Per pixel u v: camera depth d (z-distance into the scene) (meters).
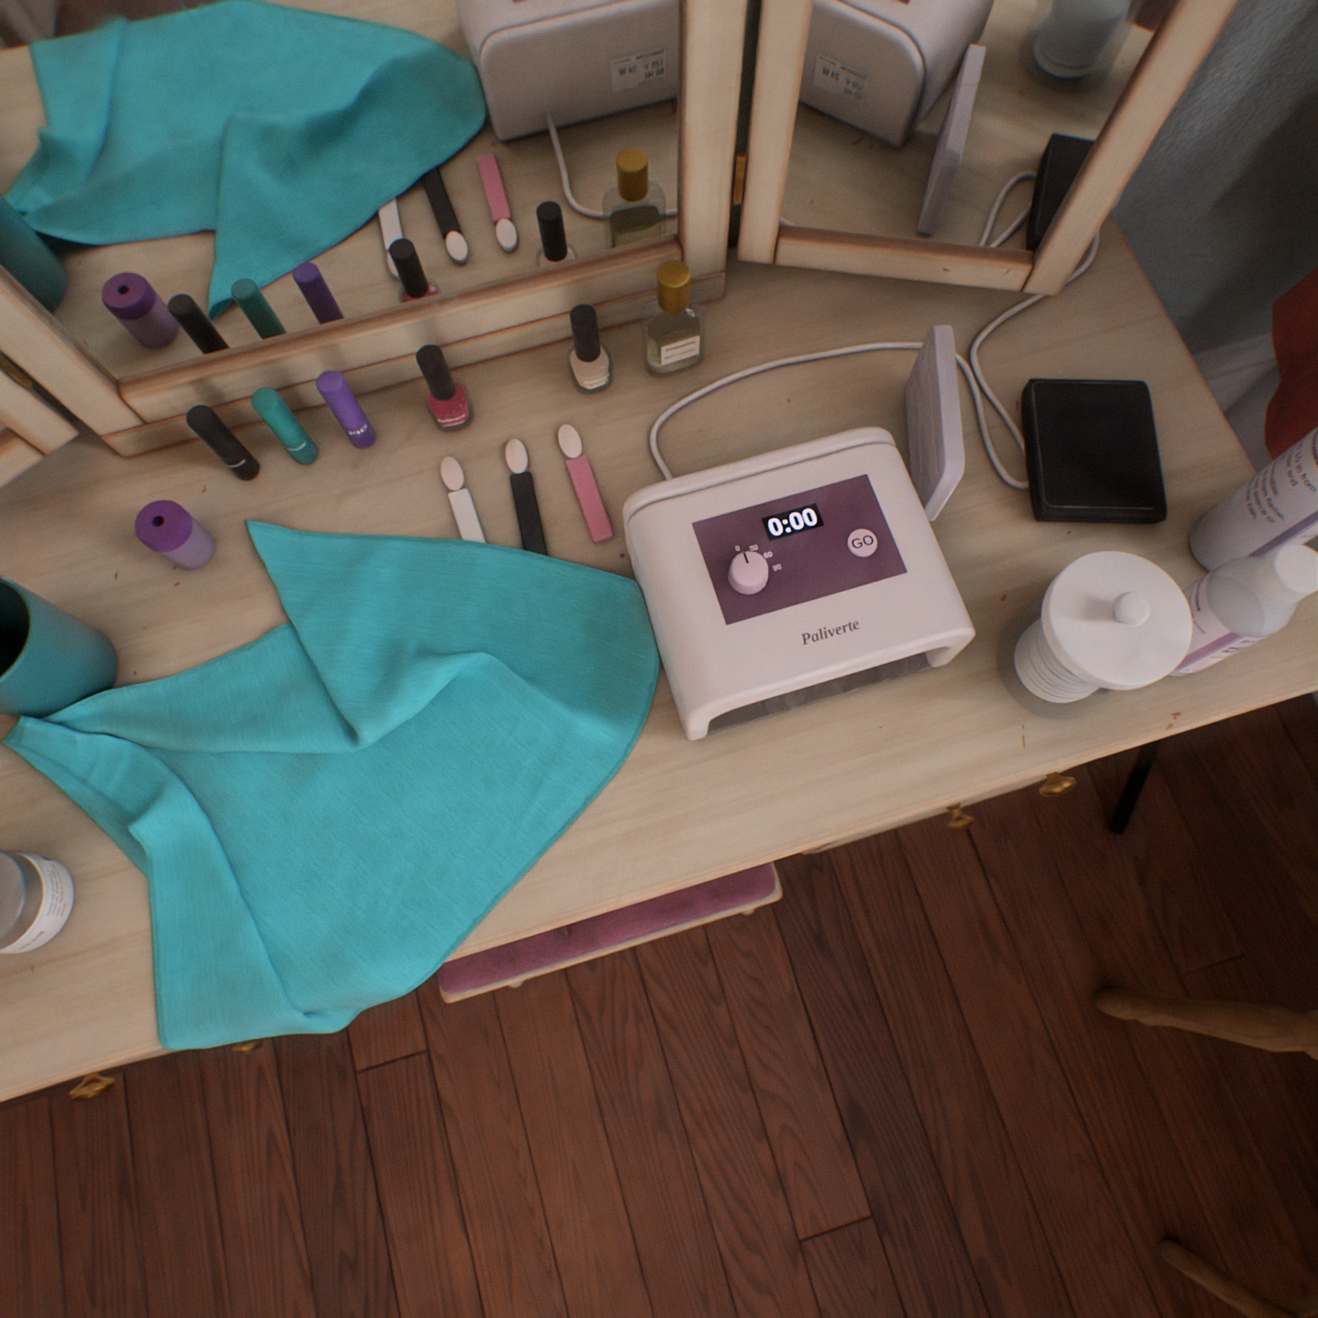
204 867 0.583
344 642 0.619
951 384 0.595
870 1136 1.221
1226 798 1.345
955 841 1.333
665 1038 1.261
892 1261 1.179
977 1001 1.269
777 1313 1.164
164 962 0.572
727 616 0.539
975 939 1.293
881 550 0.550
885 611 0.539
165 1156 1.228
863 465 0.568
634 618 0.632
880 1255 1.181
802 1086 1.240
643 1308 1.167
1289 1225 1.185
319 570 0.647
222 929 0.573
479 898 0.581
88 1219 1.208
